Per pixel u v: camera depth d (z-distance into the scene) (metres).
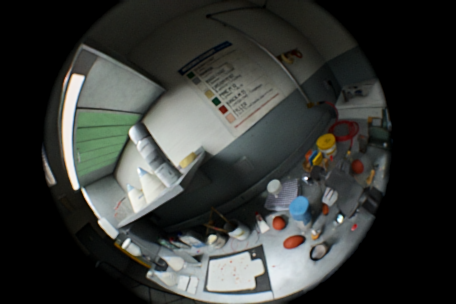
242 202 0.577
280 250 0.169
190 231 0.407
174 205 0.645
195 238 0.382
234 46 0.436
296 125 0.510
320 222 0.145
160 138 0.563
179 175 0.247
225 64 0.466
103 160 0.409
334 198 0.121
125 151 0.596
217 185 0.594
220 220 0.565
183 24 0.393
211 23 0.393
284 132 0.523
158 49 0.452
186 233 0.400
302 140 0.522
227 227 0.382
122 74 0.193
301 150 0.504
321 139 0.364
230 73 0.476
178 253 0.297
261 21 0.350
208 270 0.202
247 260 0.196
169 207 0.654
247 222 0.423
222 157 0.563
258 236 0.301
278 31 0.363
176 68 0.486
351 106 0.203
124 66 0.167
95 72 0.081
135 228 0.466
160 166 0.226
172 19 0.365
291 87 0.470
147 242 0.439
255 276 0.104
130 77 0.238
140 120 0.534
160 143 0.568
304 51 0.380
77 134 0.122
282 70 0.453
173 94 0.517
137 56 0.457
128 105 0.353
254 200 0.547
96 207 0.259
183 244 0.401
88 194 0.246
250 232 0.348
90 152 0.249
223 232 0.445
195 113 0.531
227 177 0.582
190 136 0.552
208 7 0.319
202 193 0.609
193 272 0.200
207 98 0.507
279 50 0.418
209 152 0.562
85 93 0.089
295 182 0.357
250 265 0.165
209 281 0.127
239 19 0.366
